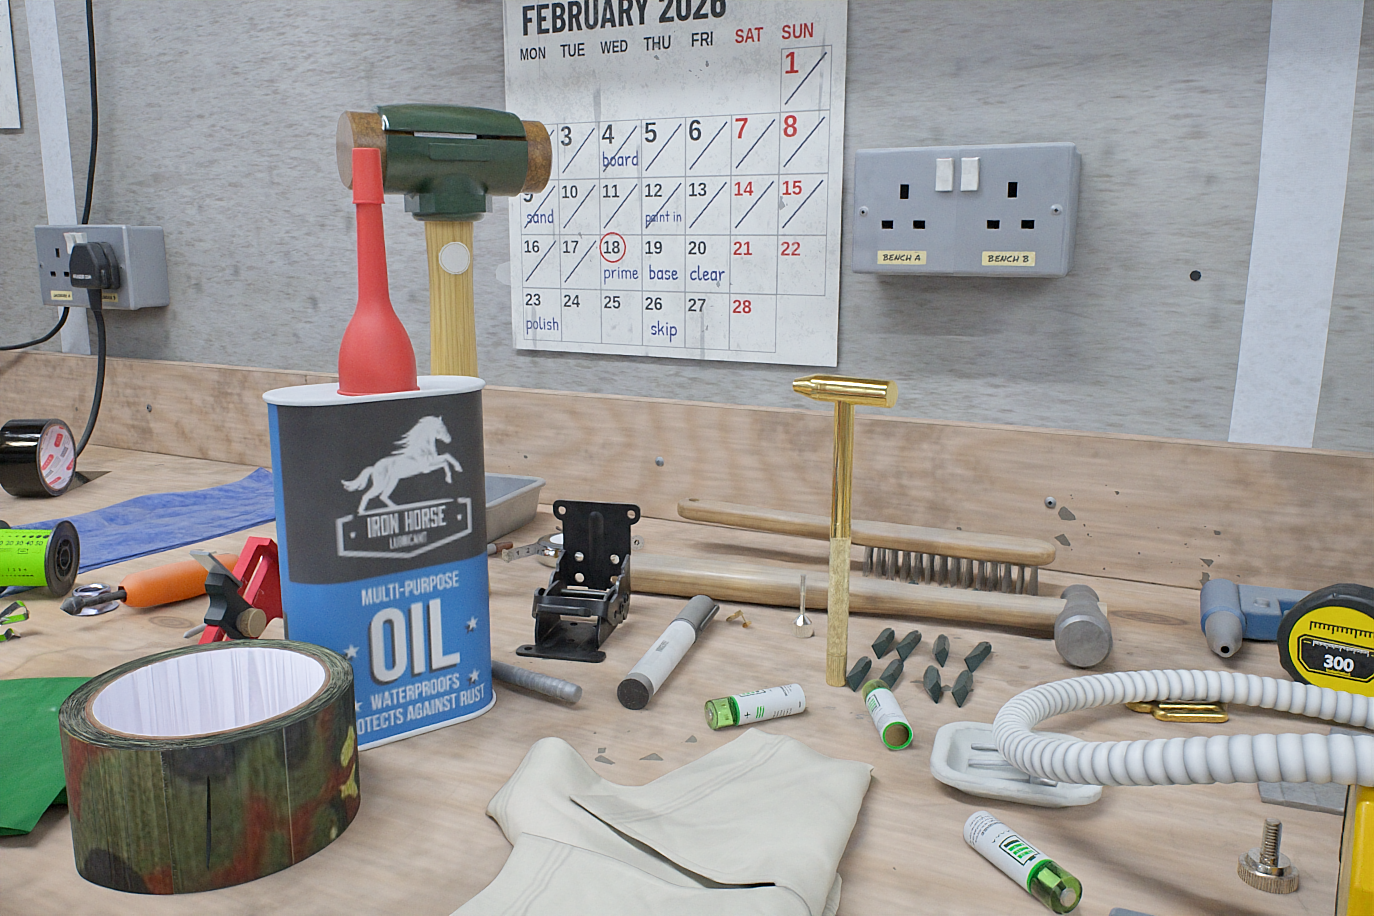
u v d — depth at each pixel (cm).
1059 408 77.8
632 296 91.1
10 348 125.6
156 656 47.3
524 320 96.4
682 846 40.8
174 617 68.6
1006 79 75.5
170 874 39.7
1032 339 77.8
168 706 47.2
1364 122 66.8
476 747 51.3
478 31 93.9
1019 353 78.3
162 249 115.6
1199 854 42.6
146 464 113.6
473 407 52.1
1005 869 40.6
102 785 39.4
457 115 64.2
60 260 116.6
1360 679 55.6
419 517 50.9
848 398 54.7
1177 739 36.6
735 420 87.2
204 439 115.3
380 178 49.2
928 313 80.8
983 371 79.7
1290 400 71.1
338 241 105.0
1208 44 69.8
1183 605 70.9
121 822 39.5
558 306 94.6
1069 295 76.1
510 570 78.1
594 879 38.1
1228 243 71.2
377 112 62.9
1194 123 70.9
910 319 81.4
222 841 40.0
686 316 89.2
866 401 54.2
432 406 50.5
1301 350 70.4
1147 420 75.3
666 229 88.7
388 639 51.0
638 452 91.7
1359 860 32.8
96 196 119.2
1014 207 72.3
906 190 76.9
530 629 66.6
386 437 49.3
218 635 56.7
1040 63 74.4
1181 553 73.9
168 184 113.9
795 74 81.7
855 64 80.0
